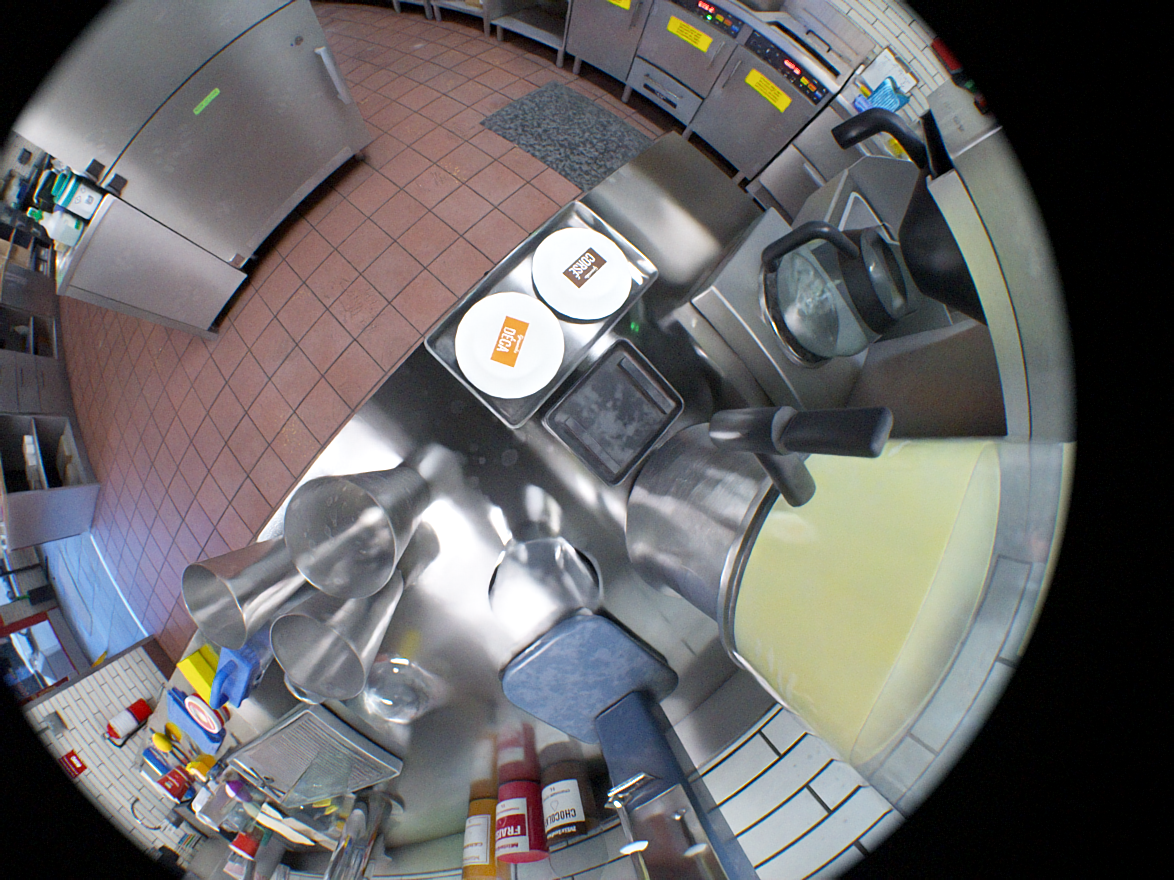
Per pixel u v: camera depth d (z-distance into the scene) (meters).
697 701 0.365
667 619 0.371
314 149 0.980
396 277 1.296
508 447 0.378
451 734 0.362
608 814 0.268
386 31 1.369
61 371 1.198
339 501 0.284
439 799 0.354
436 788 0.355
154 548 1.239
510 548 0.374
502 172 1.316
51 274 1.264
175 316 0.971
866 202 0.422
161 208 0.613
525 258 0.381
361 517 0.319
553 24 1.191
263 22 0.368
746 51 0.601
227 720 0.354
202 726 0.335
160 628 1.215
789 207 1.083
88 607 1.191
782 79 0.597
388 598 0.306
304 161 0.992
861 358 0.330
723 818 0.117
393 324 1.289
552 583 0.372
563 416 0.375
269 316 1.288
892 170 0.302
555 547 0.374
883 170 0.325
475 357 0.356
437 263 1.299
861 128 0.106
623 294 0.367
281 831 0.284
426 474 0.376
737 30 0.538
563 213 0.368
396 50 1.361
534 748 0.362
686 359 0.382
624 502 0.376
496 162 1.319
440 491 0.376
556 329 0.365
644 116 1.339
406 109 1.332
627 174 0.391
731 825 0.143
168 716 0.324
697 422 0.380
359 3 1.399
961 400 0.134
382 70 1.347
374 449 0.377
